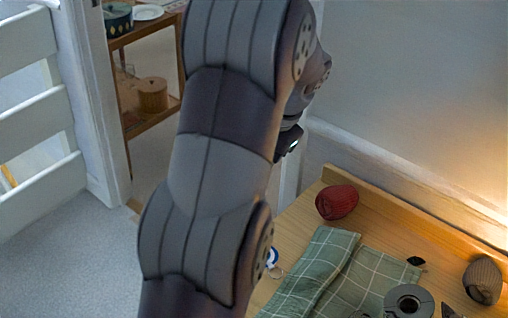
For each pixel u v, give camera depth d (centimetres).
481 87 74.1
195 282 35.0
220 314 35.7
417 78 81.5
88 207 207.7
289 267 88.3
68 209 206.5
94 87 168.7
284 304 80.7
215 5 32.7
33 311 166.9
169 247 34.6
